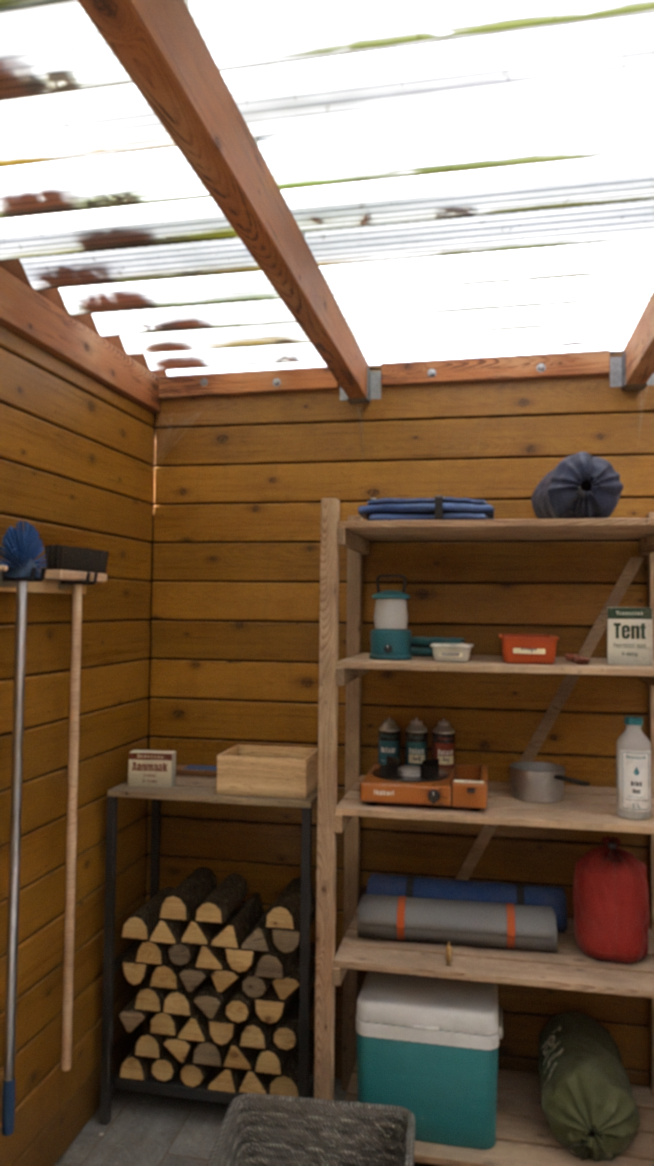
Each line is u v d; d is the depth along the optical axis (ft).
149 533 9.060
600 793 7.779
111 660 8.161
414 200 5.364
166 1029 7.807
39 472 6.857
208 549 9.011
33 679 6.777
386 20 3.685
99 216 5.721
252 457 8.957
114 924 7.845
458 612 8.451
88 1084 7.709
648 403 8.176
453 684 8.429
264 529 8.894
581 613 8.214
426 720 8.469
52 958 7.073
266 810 8.756
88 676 7.701
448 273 6.490
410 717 8.502
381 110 4.311
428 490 8.568
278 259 5.154
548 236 5.803
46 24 3.865
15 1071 6.525
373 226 5.902
